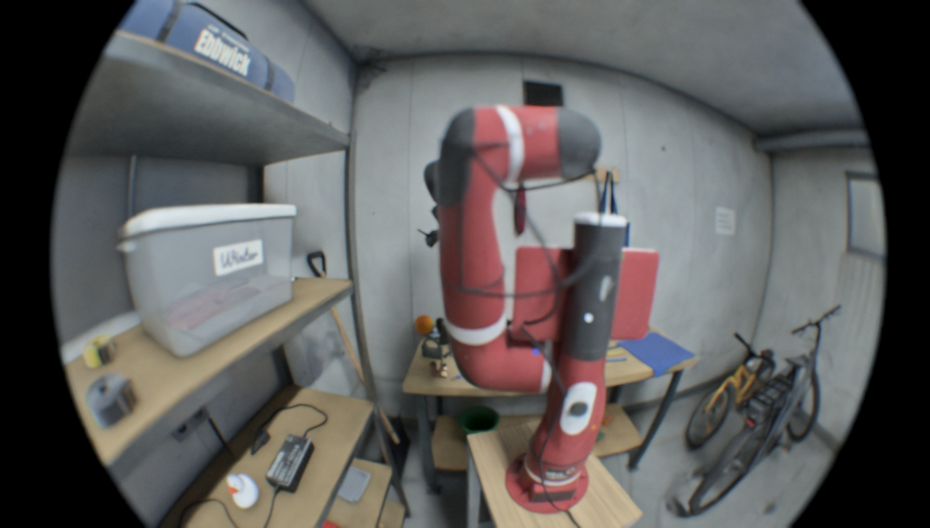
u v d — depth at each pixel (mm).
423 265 1382
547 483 377
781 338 1018
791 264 988
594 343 341
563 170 307
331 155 1100
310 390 726
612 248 316
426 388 866
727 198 1237
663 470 915
